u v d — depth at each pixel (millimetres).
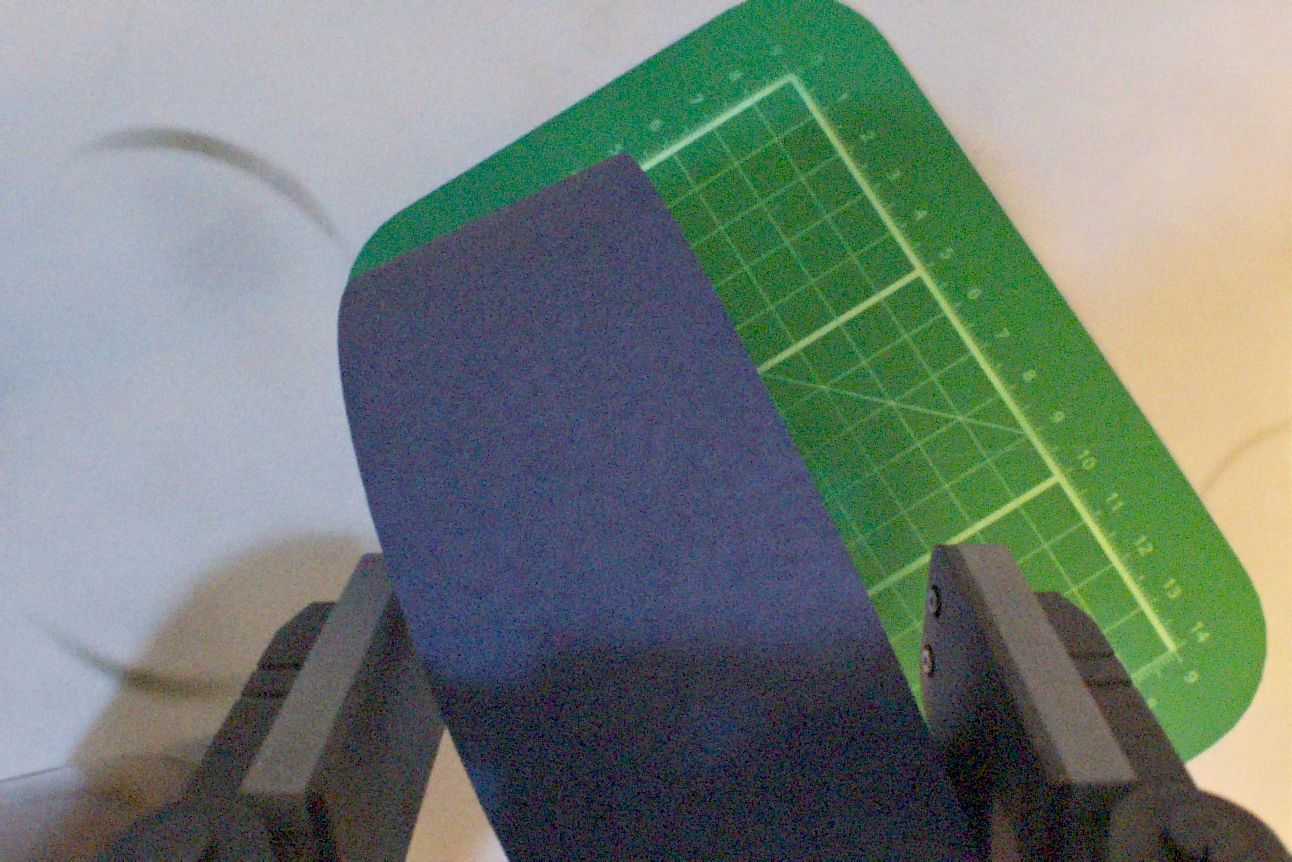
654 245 102
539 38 223
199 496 216
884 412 206
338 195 221
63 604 215
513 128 221
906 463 204
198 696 211
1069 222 211
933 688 110
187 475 216
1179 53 214
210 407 218
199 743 210
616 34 222
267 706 90
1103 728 80
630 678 87
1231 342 206
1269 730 197
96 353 221
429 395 98
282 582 212
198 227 222
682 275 98
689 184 213
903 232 209
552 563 89
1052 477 202
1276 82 212
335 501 214
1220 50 213
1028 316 206
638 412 92
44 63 229
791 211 211
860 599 87
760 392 91
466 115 222
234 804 73
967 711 97
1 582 216
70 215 225
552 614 88
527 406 95
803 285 209
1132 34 215
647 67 217
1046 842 77
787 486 88
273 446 216
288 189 222
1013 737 83
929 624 111
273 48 226
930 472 204
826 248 210
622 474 90
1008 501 202
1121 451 202
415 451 95
